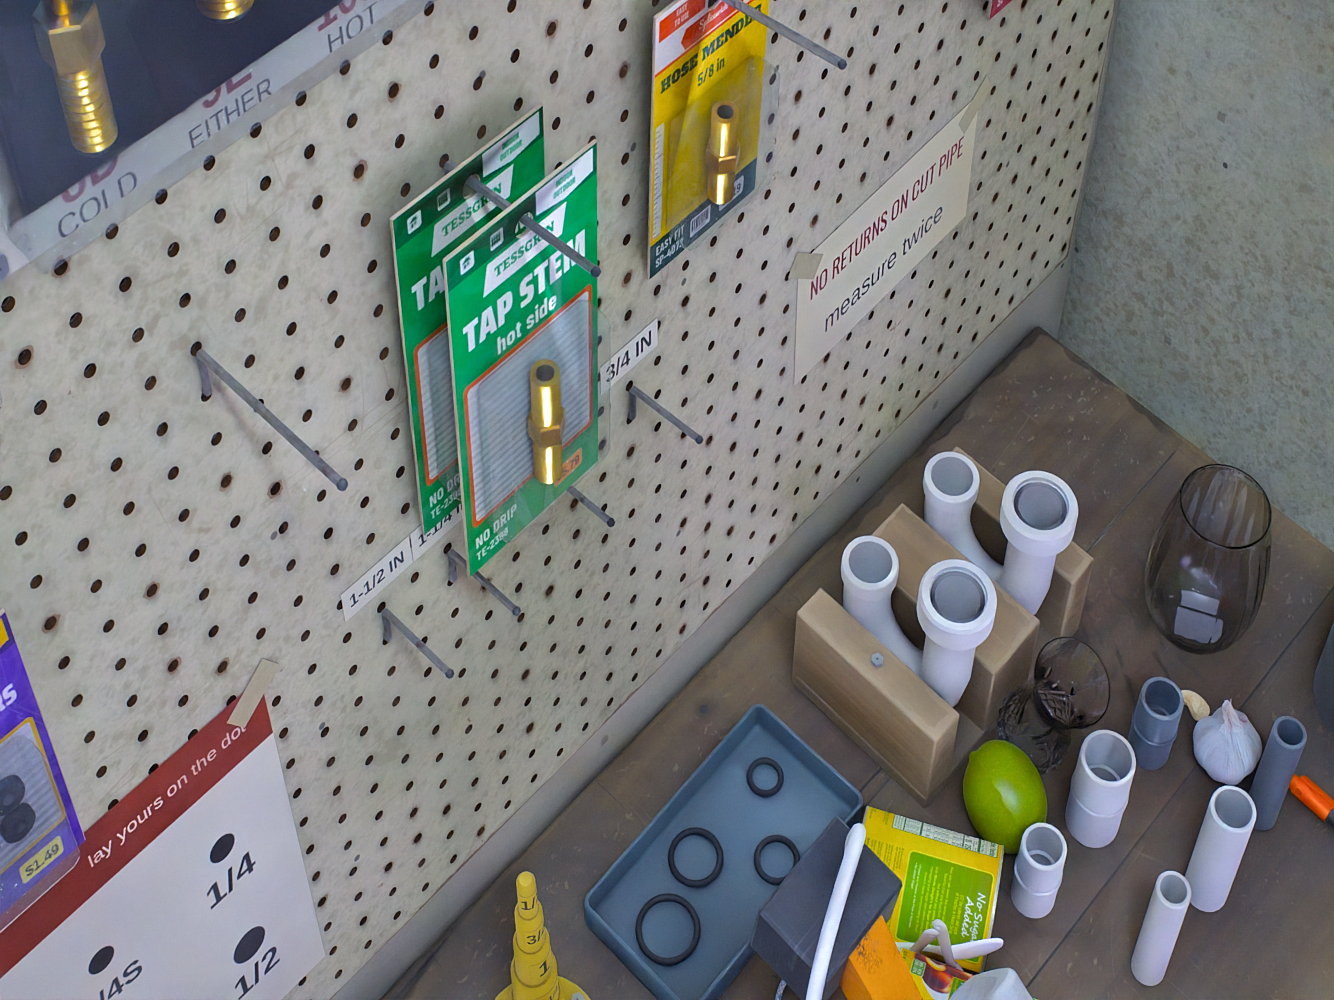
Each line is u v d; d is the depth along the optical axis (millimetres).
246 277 842
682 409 1206
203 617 930
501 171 913
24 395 773
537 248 897
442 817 1212
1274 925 1332
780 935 915
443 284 922
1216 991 1303
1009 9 1300
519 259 890
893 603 1419
